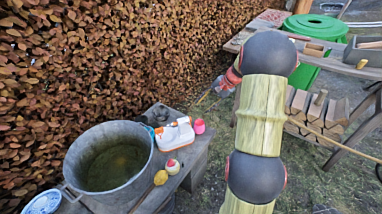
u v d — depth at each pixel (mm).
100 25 1098
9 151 1003
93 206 938
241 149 376
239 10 2623
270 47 350
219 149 1789
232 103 2238
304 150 1785
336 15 3524
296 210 1412
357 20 3956
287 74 371
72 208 934
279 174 353
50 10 881
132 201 955
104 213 916
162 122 1326
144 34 1360
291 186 1543
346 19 4041
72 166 906
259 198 351
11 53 856
